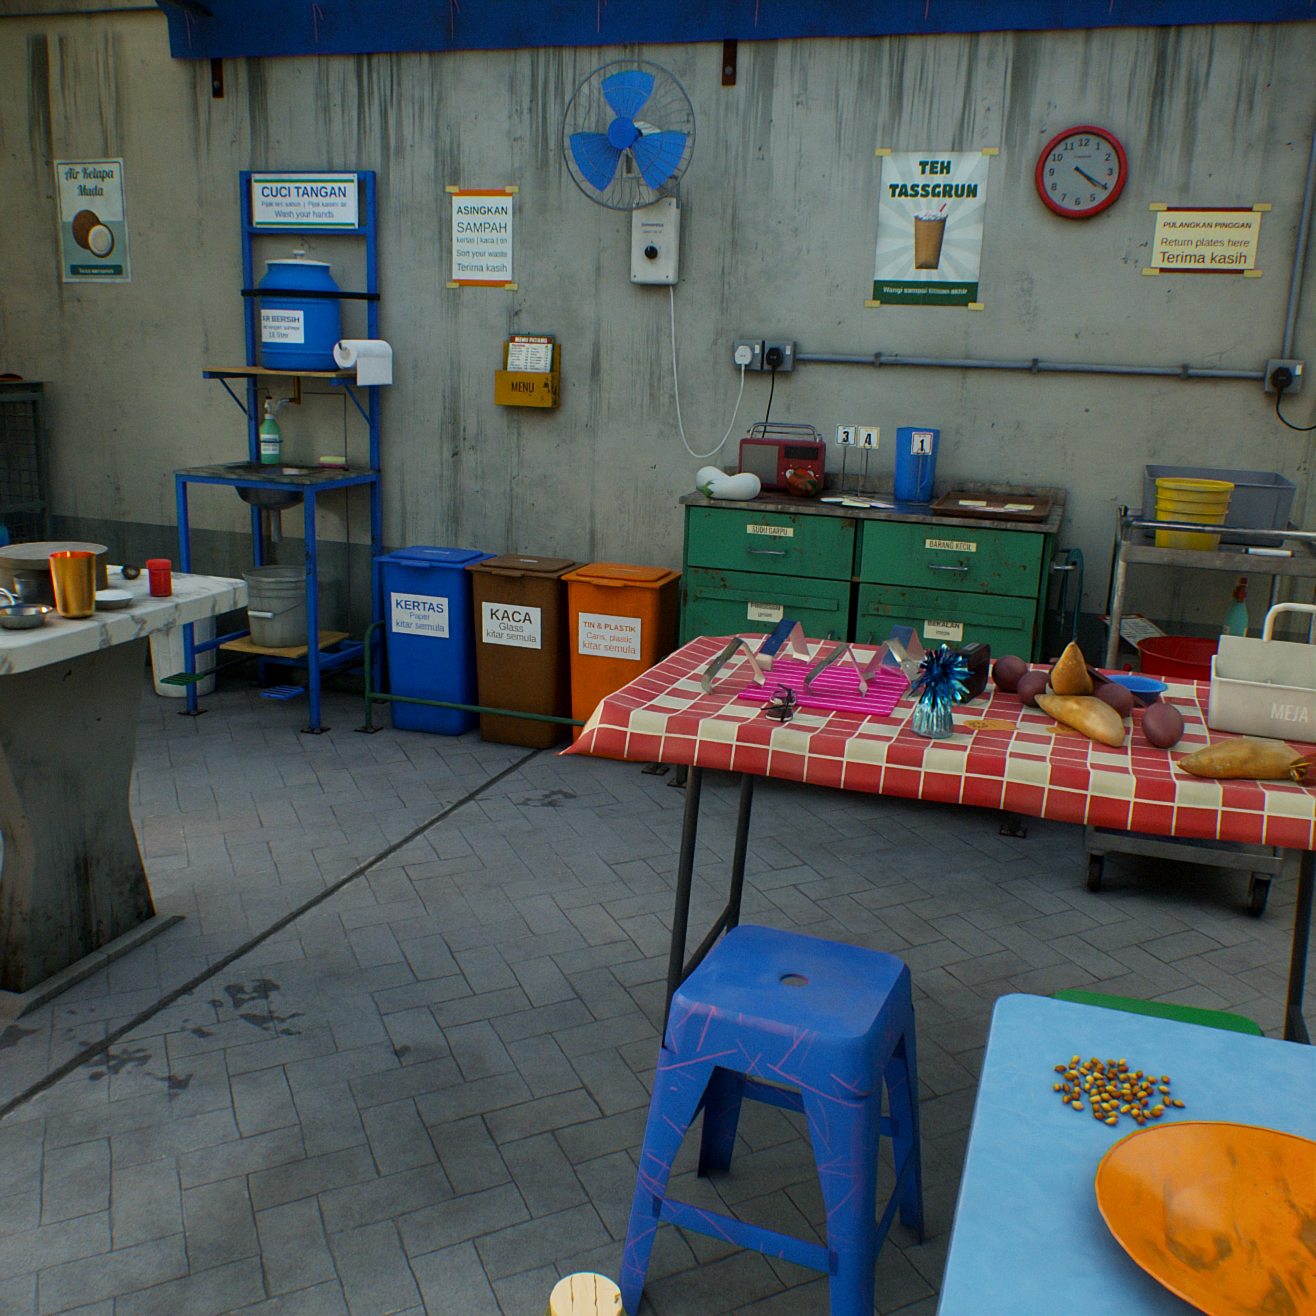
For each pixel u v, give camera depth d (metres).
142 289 4.671
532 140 4.097
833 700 2.092
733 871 2.493
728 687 2.161
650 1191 1.761
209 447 4.722
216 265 4.554
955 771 1.804
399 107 4.215
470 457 4.398
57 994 2.577
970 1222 0.867
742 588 3.688
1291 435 3.589
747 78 3.849
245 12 4.270
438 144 4.199
